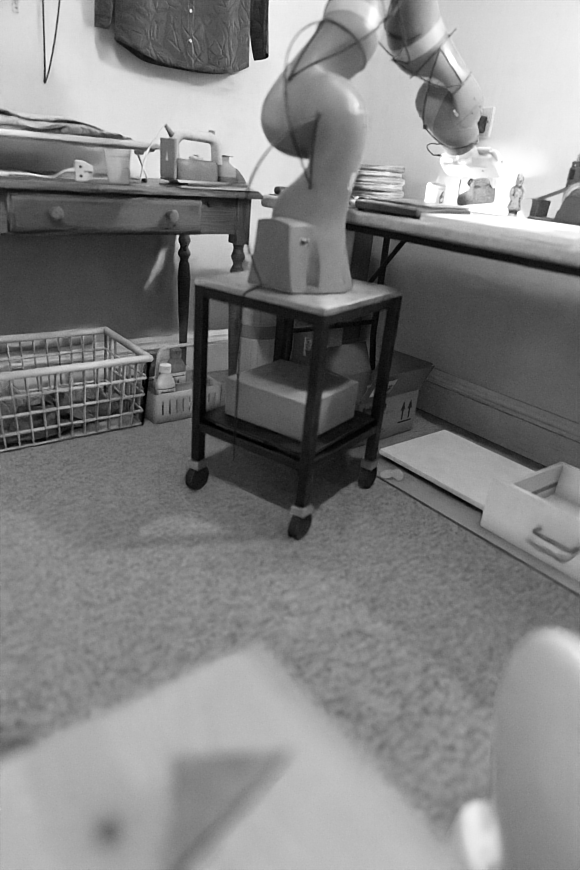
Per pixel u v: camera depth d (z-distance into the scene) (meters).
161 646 1.122
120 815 0.386
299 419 1.448
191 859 0.358
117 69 1.924
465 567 1.430
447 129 1.600
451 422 2.252
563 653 0.495
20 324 2.034
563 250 1.203
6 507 1.496
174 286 2.327
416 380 2.023
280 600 1.267
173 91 2.054
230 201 1.852
